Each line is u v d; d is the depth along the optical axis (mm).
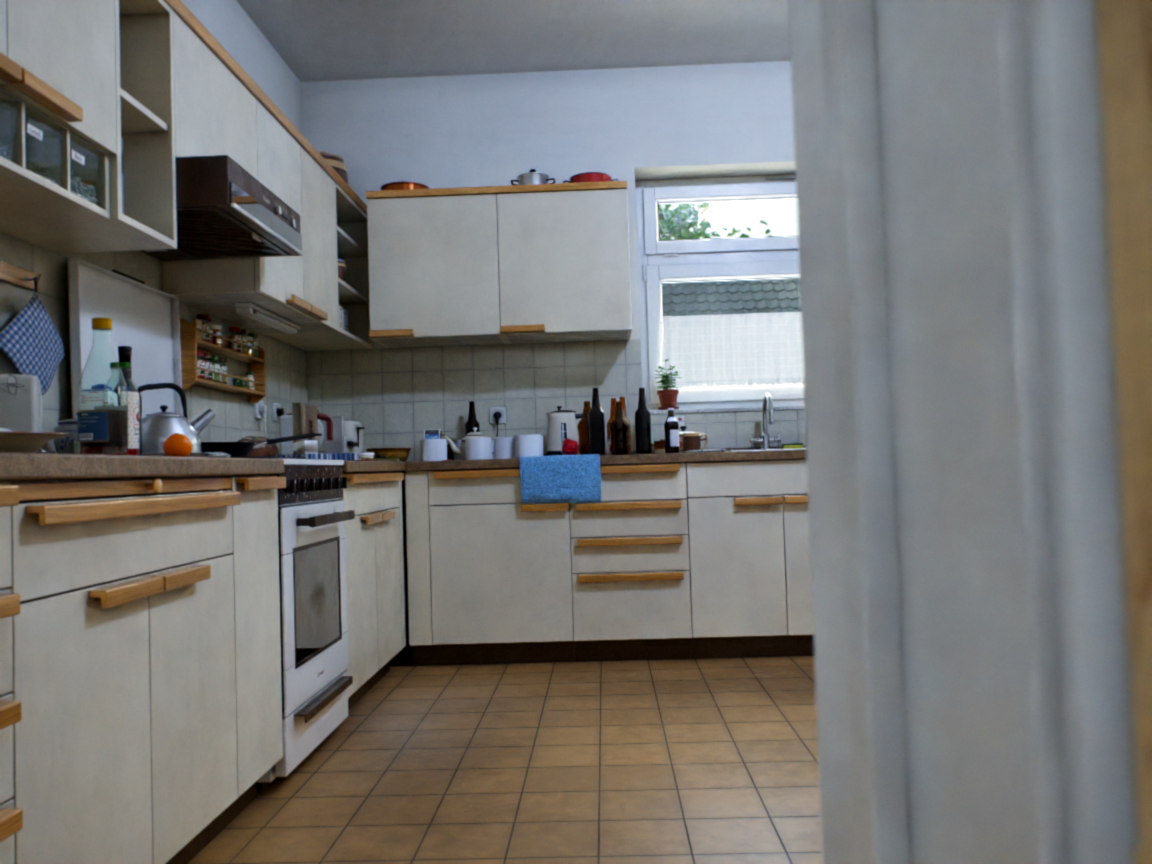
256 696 2249
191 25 2587
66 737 1461
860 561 320
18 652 1349
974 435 248
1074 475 210
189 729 1887
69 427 2324
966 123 247
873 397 318
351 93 4618
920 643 297
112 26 2176
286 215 2938
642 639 3971
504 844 2061
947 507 269
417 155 4598
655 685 3503
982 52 235
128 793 1642
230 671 2100
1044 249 218
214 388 3455
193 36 2619
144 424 2561
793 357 4661
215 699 2016
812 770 2488
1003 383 229
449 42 4251
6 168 1805
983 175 237
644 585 3909
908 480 303
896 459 315
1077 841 212
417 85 4610
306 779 2545
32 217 2141
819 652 433
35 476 1371
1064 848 217
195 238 2809
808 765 2529
